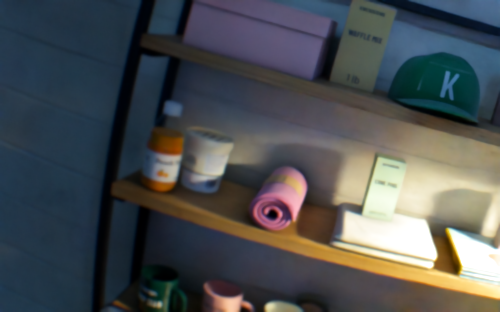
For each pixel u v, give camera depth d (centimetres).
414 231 105.7
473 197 121.0
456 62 97.9
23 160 103.8
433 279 95.4
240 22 89.6
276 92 113.1
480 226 121.6
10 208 103.5
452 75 96.4
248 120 112.5
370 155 116.9
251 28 90.0
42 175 104.9
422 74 96.6
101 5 105.7
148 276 98.4
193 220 88.3
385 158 106.1
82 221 107.2
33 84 103.6
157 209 87.1
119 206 108.6
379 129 116.9
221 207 94.3
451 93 96.0
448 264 102.1
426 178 119.1
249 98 112.3
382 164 105.9
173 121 109.9
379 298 119.0
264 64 90.8
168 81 105.7
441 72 96.1
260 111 112.9
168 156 89.9
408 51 117.0
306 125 114.6
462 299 122.0
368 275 118.3
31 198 104.6
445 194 120.0
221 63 87.7
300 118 114.2
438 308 121.2
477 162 120.6
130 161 108.7
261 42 90.5
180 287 111.7
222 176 112.2
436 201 119.7
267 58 90.9
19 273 104.3
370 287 118.5
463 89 97.1
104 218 85.7
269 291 115.2
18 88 102.8
